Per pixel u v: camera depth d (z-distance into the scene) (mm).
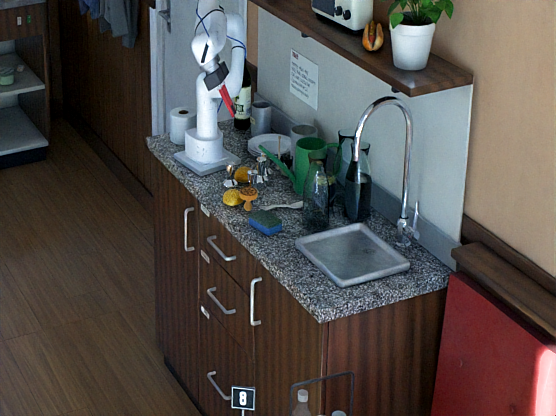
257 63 4753
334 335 3491
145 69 5982
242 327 4040
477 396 3375
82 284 5613
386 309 3534
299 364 3657
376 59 3518
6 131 6980
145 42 5923
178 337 4663
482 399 3353
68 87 7328
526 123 3213
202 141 4298
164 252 4670
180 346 4657
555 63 3064
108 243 5962
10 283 5657
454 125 3482
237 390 3026
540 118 3154
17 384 4912
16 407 4769
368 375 3595
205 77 4083
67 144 7097
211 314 4293
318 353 3522
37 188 6576
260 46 4635
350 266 3635
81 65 7003
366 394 3618
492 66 3317
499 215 3390
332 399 3572
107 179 6632
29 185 6616
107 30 6455
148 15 5827
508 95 3269
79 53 7005
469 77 3363
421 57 3405
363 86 3942
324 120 4233
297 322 3626
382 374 3615
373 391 3625
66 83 7356
